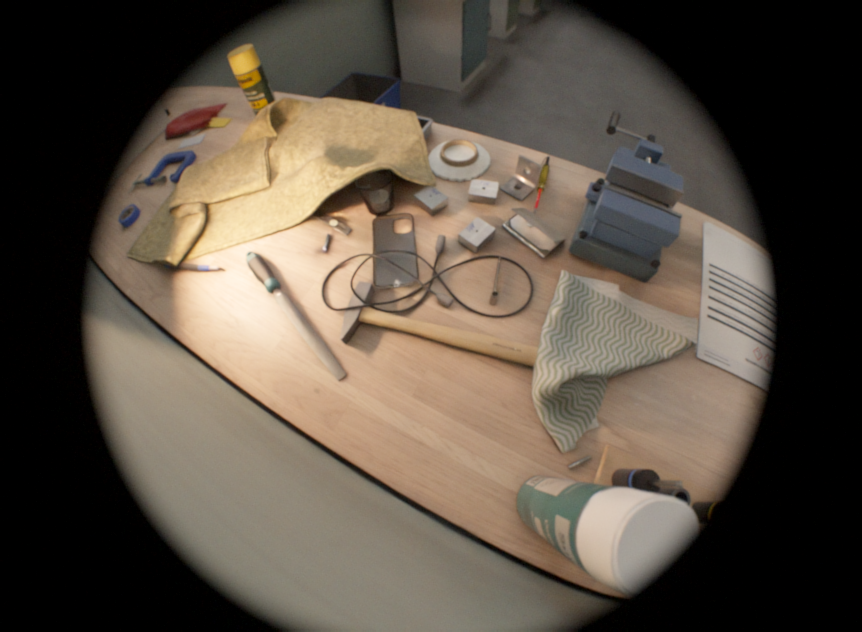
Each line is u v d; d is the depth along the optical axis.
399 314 0.469
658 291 0.461
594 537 0.159
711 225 0.513
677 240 0.503
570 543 0.187
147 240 0.574
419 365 0.432
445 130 0.662
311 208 0.543
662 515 0.142
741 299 0.442
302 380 0.432
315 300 0.488
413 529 0.276
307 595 0.103
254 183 0.593
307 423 0.405
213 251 0.546
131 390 0.181
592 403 0.391
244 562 0.101
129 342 0.285
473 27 1.943
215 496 0.136
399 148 0.590
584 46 2.667
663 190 0.427
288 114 0.708
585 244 0.465
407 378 0.425
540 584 0.284
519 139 1.970
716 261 0.476
